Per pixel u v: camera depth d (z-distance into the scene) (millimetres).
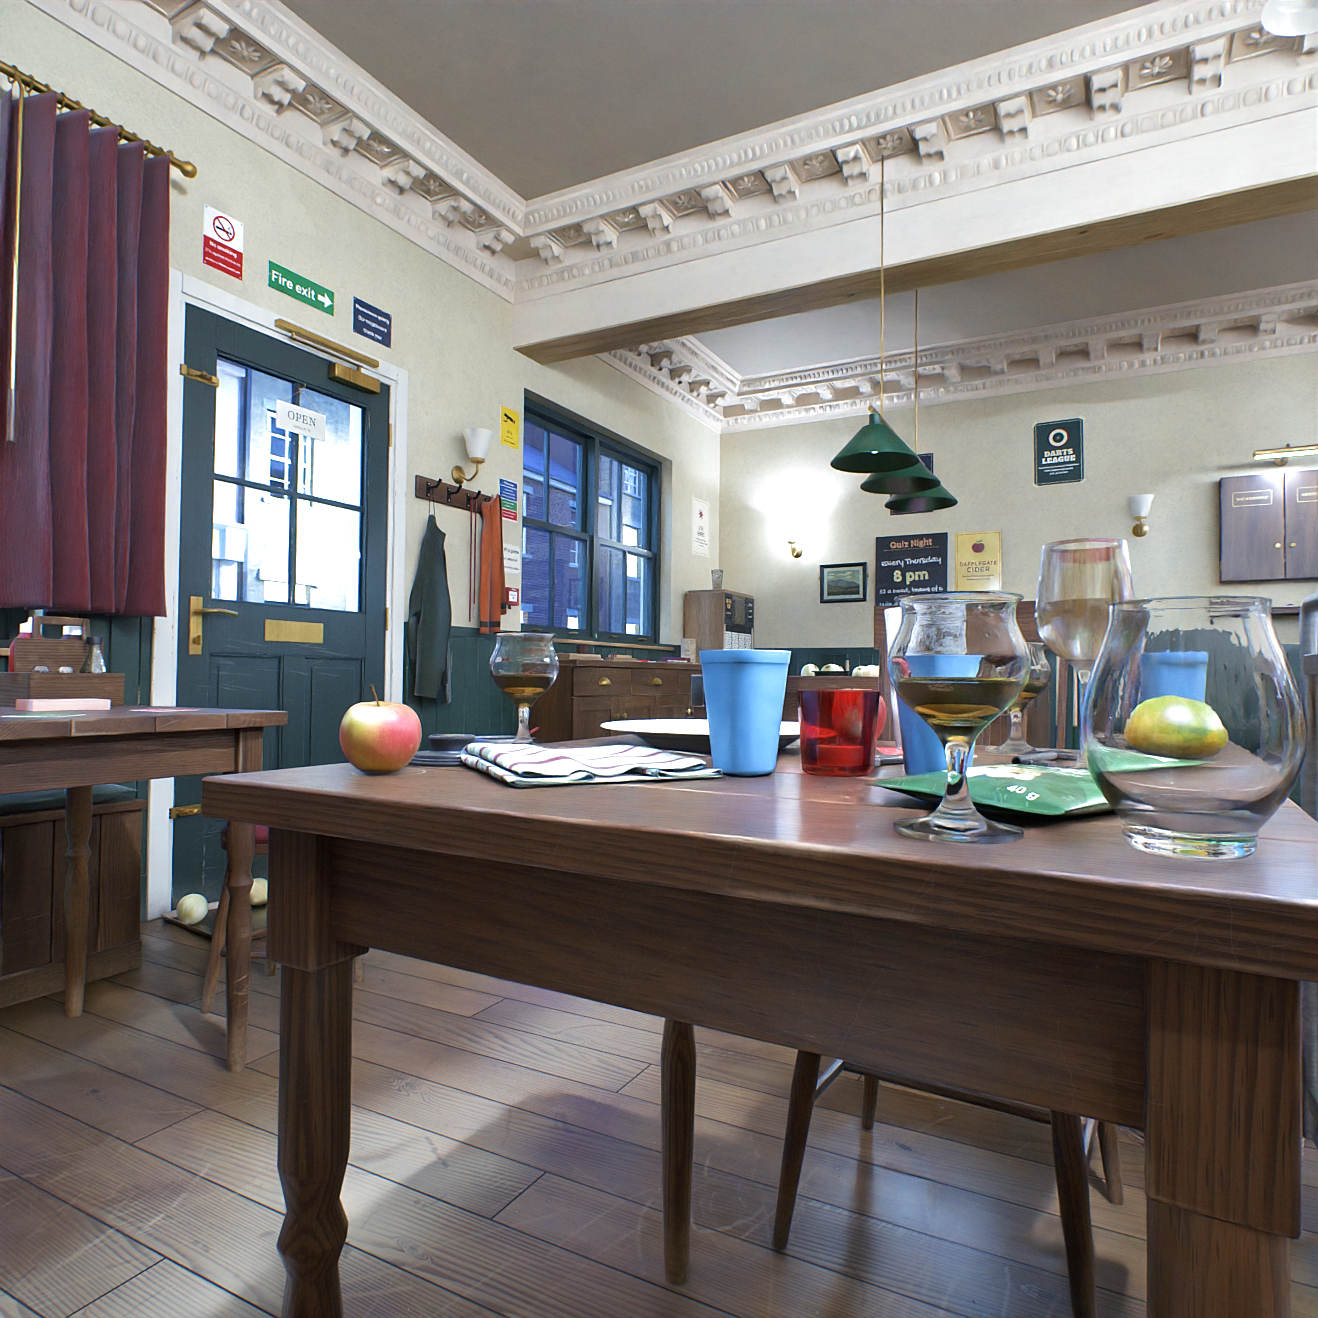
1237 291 4830
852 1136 1496
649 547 6017
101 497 2464
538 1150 1441
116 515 2517
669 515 6012
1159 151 3056
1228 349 5095
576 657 4413
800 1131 1200
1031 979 392
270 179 3160
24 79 2318
